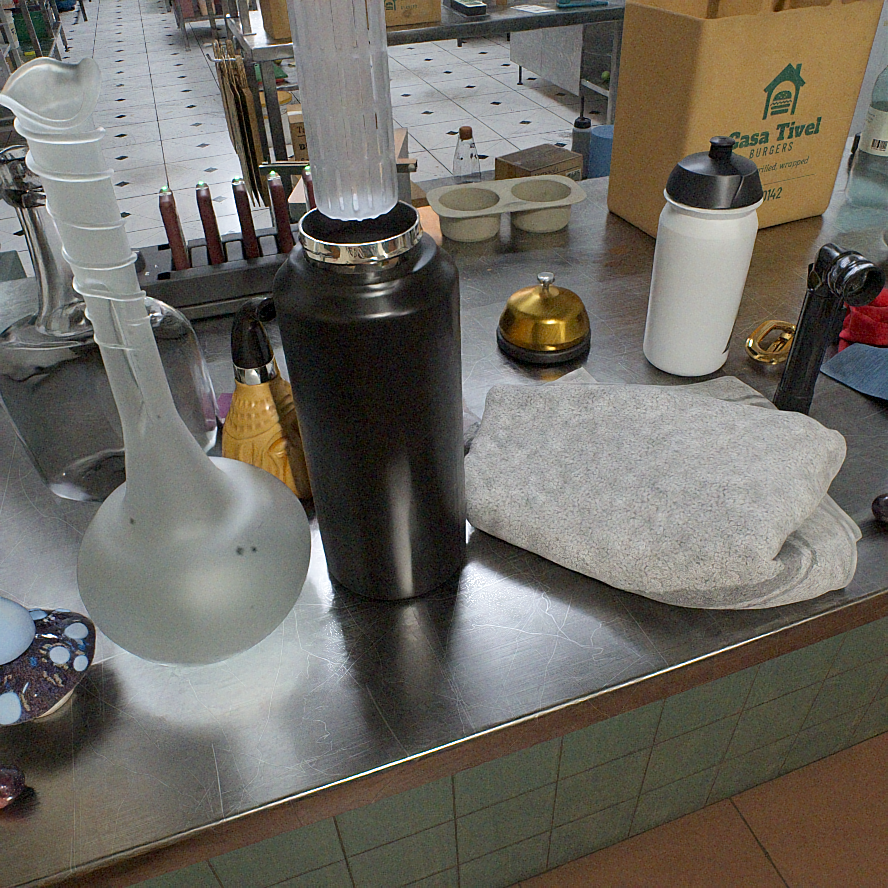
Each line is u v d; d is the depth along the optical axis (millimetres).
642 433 496
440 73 5358
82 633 414
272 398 509
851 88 869
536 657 431
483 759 411
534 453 514
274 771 384
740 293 598
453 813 993
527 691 414
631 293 758
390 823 952
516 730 404
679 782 1191
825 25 806
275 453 518
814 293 508
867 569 470
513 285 854
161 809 370
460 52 5858
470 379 651
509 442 527
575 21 2268
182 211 3519
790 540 445
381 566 444
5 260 1064
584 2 2310
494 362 670
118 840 359
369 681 423
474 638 443
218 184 3779
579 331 659
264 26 2189
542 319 647
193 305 811
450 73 5346
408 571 449
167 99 5135
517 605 460
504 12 2273
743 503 427
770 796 1304
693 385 612
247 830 375
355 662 433
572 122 4337
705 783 1232
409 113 4606
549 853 1187
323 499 430
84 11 7781
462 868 1110
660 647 432
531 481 495
